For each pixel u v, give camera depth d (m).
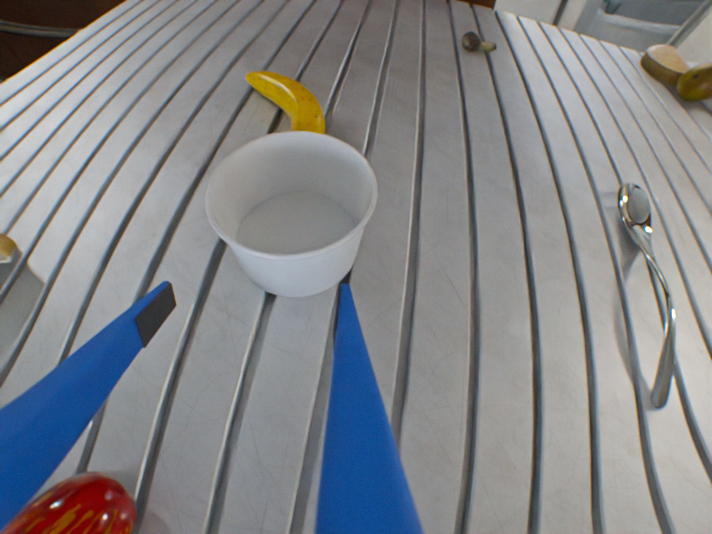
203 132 0.367
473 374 0.260
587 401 0.237
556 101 0.448
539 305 0.278
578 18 2.019
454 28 0.557
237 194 0.278
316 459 0.215
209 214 0.223
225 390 0.234
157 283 0.272
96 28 0.548
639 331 0.268
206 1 0.598
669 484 0.203
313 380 0.241
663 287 0.258
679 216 0.350
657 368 0.235
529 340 0.262
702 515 0.194
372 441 0.080
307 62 0.466
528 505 0.200
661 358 0.235
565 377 0.247
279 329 0.259
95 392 0.102
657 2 2.342
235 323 0.259
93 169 0.337
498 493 0.204
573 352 0.257
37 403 0.081
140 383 0.230
